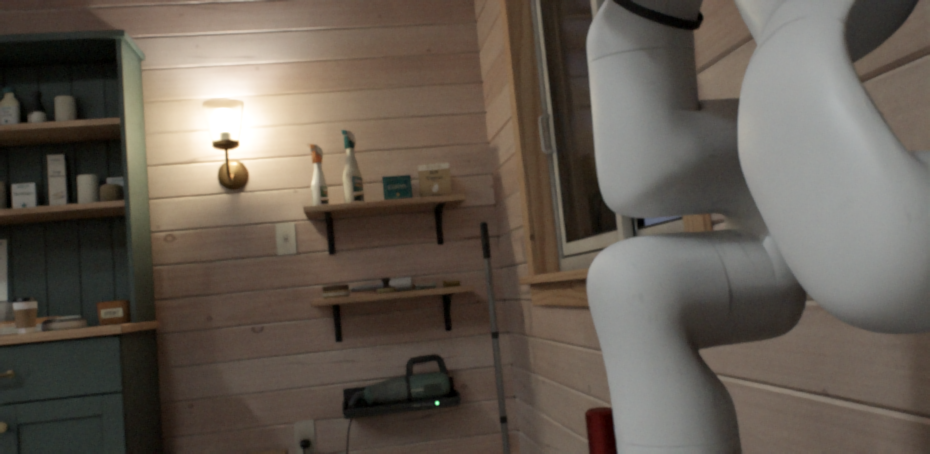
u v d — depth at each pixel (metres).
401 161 2.879
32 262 2.654
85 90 2.742
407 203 2.663
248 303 2.748
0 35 2.478
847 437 0.912
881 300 0.289
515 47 2.392
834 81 0.311
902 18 0.399
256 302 2.752
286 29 2.877
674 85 0.587
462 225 2.883
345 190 2.699
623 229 1.799
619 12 0.599
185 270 2.731
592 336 1.853
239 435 2.694
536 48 2.388
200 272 2.738
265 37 2.863
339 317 2.779
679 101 0.588
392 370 2.789
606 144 0.607
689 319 0.579
